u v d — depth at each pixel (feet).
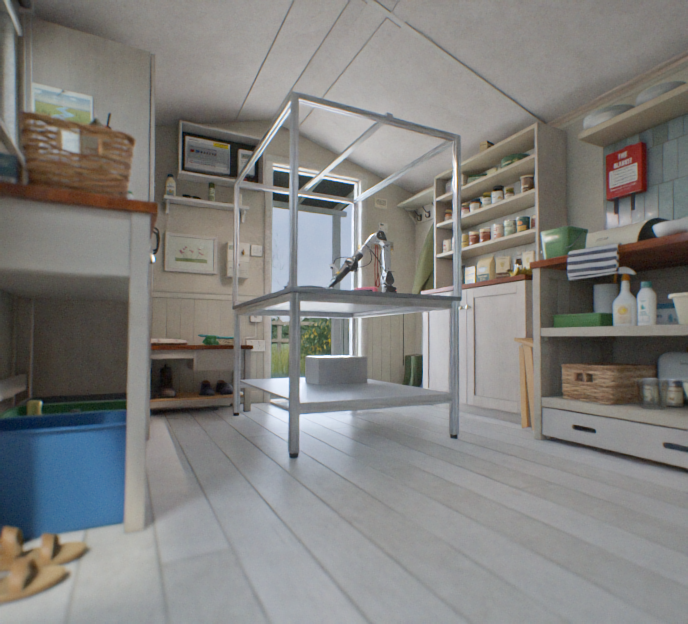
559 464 5.829
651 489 4.874
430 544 3.529
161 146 10.582
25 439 3.589
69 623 2.570
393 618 2.591
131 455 3.750
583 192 8.720
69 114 6.295
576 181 8.861
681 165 7.180
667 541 3.623
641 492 4.775
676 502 4.497
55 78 6.246
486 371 9.280
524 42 7.599
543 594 2.844
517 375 8.505
